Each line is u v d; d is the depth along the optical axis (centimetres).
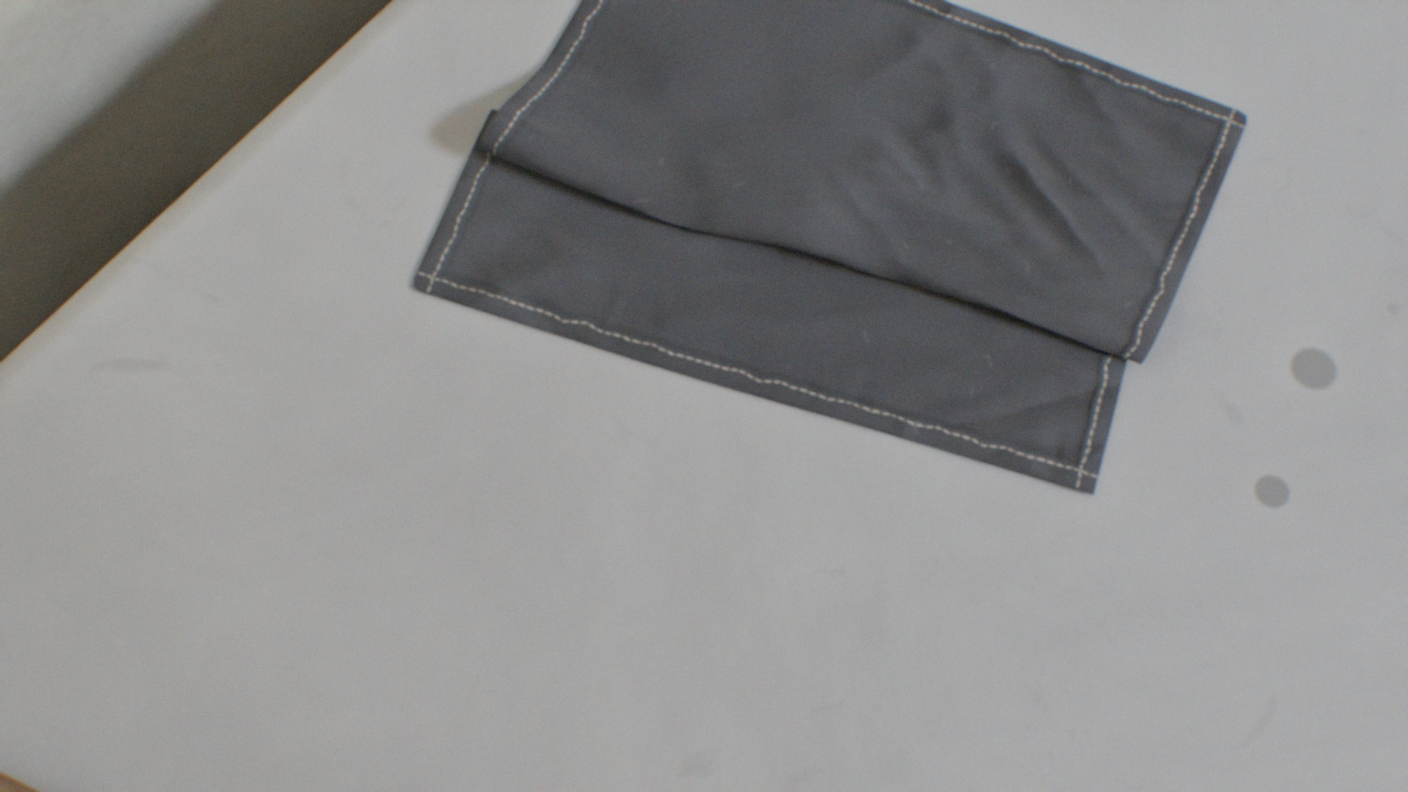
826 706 47.3
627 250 52.4
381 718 47.0
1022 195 53.2
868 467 50.0
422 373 50.9
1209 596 48.6
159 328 51.4
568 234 52.6
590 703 47.2
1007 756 46.8
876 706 47.3
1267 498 49.7
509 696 47.3
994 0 56.3
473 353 51.2
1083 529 49.3
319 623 48.0
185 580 48.4
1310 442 50.4
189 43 65.6
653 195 52.4
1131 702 47.4
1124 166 53.7
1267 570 48.9
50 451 49.8
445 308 51.8
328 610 48.1
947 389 50.8
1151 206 53.2
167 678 47.3
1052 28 55.9
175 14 63.8
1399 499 49.8
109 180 66.9
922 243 51.8
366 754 46.6
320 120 54.2
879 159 53.6
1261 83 55.2
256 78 70.8
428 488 49.6
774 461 50.0
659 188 52.5
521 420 50.4
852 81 54.9
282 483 49.6
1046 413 50.5
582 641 47.9
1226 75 55.3
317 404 50.5
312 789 46.2
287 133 54.0
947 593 48.5
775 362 51.1
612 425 50.4
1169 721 47.2
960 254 51.8
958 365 51.1
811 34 55.5
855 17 55.8
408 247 52.5
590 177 52.5
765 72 55.0
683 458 50.0
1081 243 52.4
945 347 51.3
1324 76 55.3
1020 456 50.0
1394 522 49.5
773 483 49.7
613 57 55.1
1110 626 48.2
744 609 48.3
